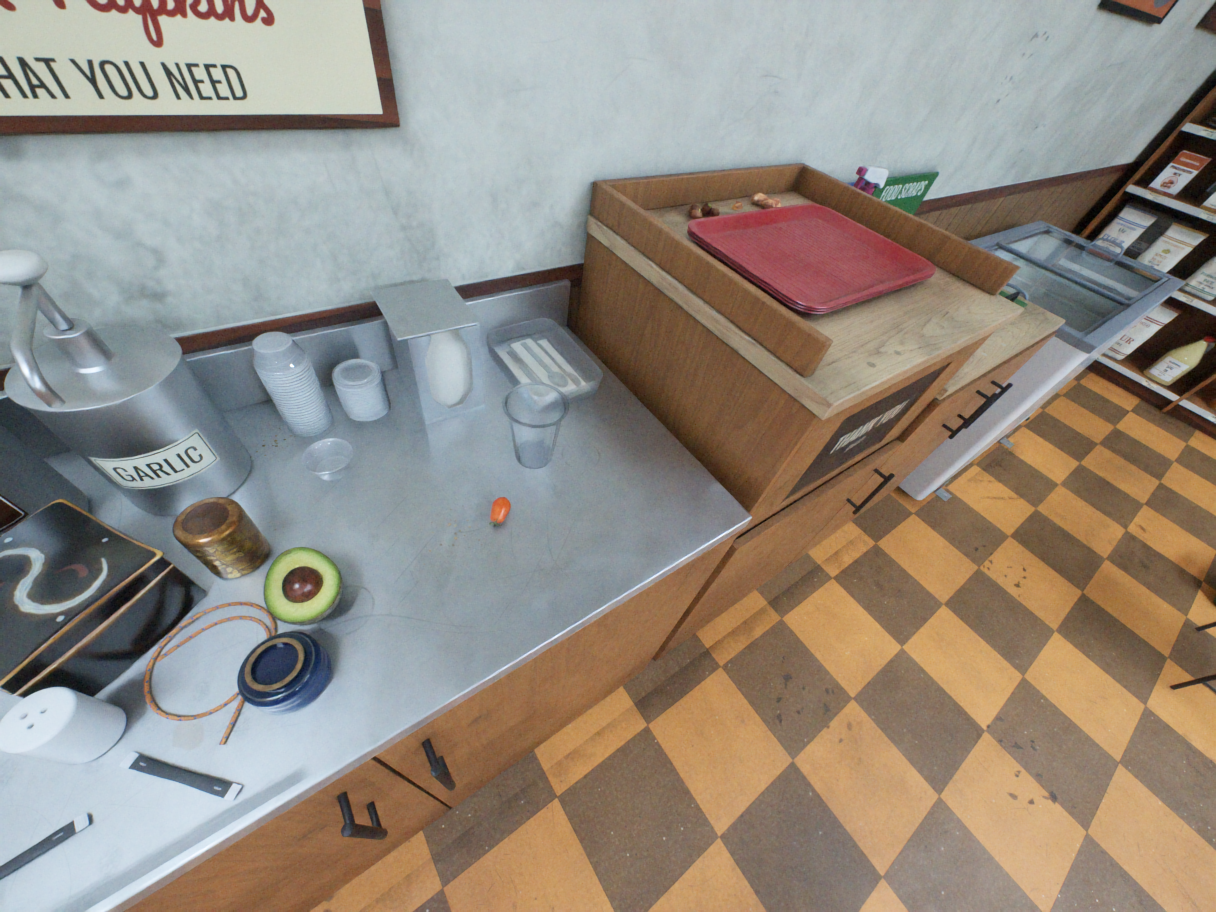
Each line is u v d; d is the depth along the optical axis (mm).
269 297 648
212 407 566
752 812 1222
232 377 676
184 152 504
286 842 514
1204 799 1409
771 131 959
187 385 519
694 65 766
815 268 800
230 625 513
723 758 1295
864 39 930
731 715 1371
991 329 803
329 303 699
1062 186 2256
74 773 415
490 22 576
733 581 1104
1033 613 1763
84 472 607
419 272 744
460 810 1139
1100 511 2199
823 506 1091
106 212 502
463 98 615
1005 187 1856
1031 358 1520
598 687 1050
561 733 1278
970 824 1277
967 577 1830
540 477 710
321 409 685
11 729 372
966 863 1217
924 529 1963
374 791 576
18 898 363
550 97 675
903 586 1758
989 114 1404
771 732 1357
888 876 1176
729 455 767
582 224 855
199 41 448
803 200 1066
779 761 1310
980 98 1316
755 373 661
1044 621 1747
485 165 689
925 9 967
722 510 719
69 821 395
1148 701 1594
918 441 1266
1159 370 2854
